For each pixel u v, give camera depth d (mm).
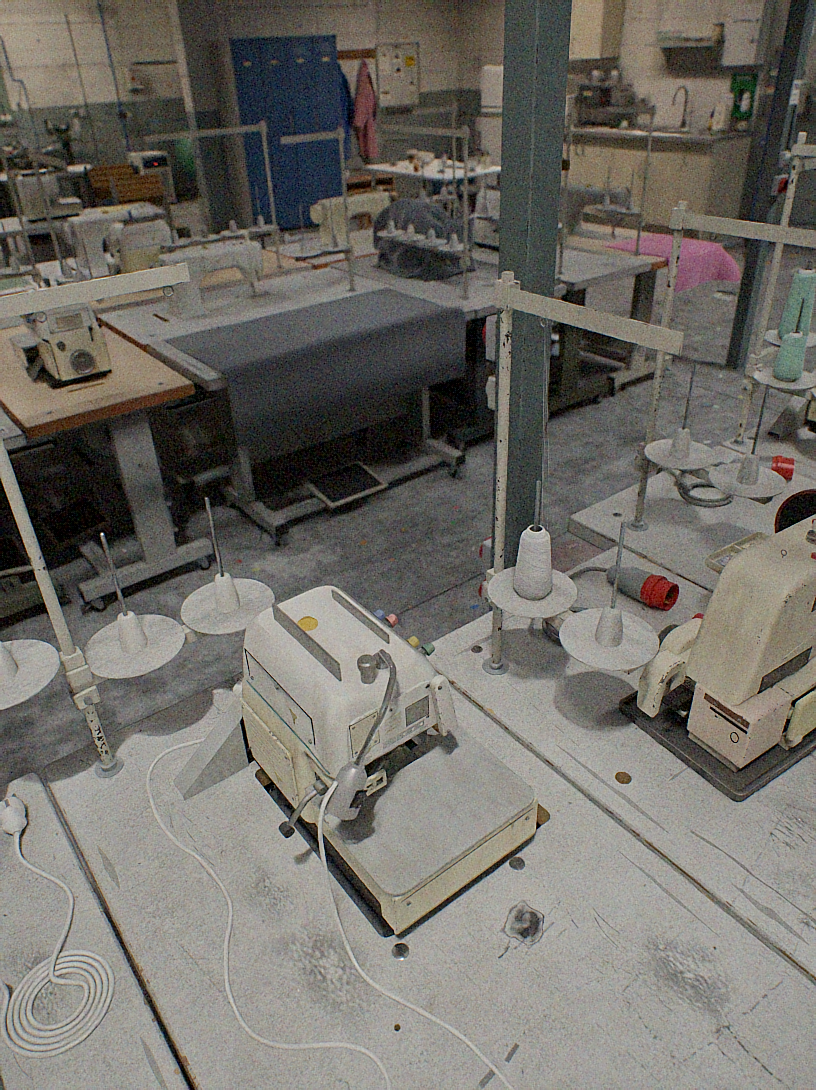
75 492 3687
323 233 4375
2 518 3504
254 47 7655
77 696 1106
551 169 1412
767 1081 814
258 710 1078
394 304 3354
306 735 973
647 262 3800
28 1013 895
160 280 941
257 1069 843
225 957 943
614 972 915
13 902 1021
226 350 2923
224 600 1193
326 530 3310
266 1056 853
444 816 981
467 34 9296
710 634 1112
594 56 7750
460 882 971
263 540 3262
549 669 1357
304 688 952
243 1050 859
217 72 7886
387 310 3282
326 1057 850
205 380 2675
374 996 902
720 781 1117
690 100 7441
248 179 8154
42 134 9827
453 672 1360
